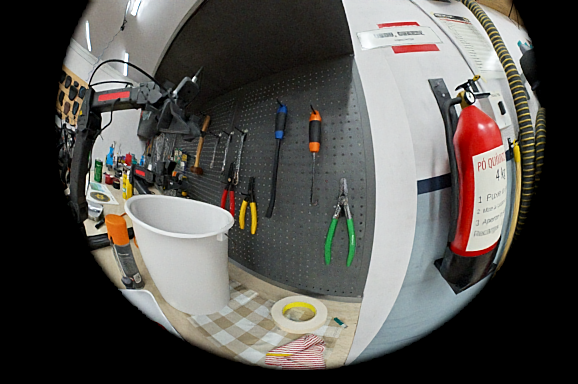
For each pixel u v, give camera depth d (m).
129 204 0.097
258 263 0.274
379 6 0.457
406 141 0.271
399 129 0.288
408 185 0.236
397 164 0.265
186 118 0.245
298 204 0.307
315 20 0.301
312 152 0.312
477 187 0.082
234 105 0.553
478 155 0.095
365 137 0.298
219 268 0.148
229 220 0.248
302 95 0.415
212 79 0.521
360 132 0.307
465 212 0.089
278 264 0.256
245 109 0.509
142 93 0.190
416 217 0.197
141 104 0.197
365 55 0.398
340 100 0.357
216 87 0.579
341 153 0.310
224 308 0.086
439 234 0.145
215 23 0.281
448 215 0.153
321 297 0.173
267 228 0.311
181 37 0.289
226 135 0.509
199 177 0.513
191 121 0.239
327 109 0.364
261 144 0.447
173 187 0.354
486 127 0.088
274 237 0.294
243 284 0.207
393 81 0.331
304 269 0.229
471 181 0.099
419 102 0.281
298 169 0.340
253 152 0.419
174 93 0.259
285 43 0.378
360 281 0.165
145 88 0.193
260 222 0.326
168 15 0.924
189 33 0.286
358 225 0.234
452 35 0.254
